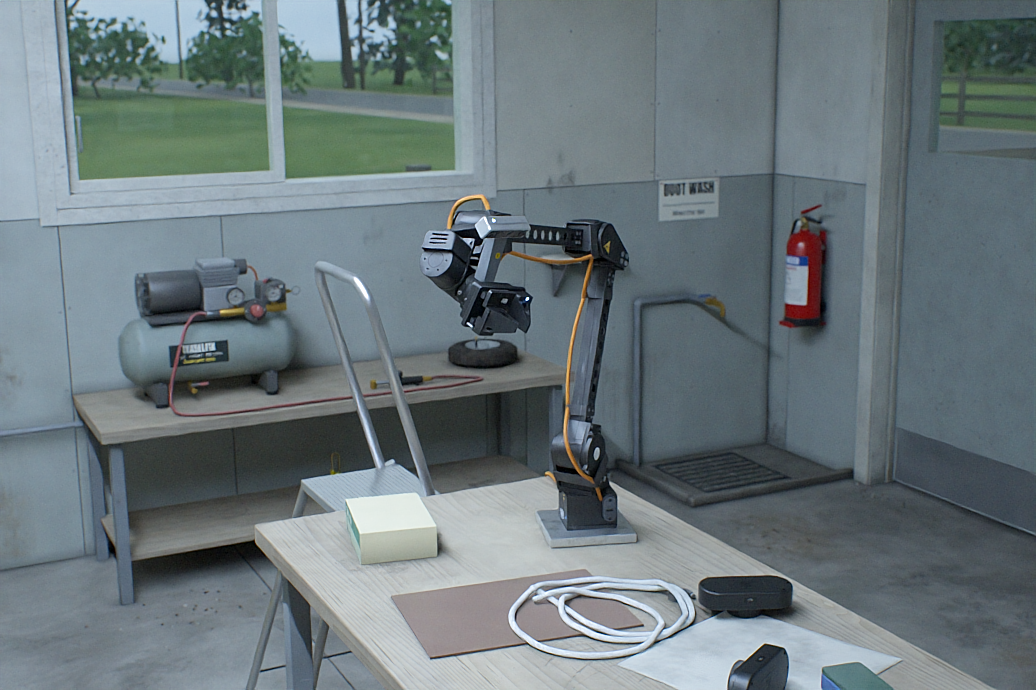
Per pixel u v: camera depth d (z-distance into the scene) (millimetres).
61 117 4587
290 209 5002
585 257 2405
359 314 5206
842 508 5311
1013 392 4988
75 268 4708
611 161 5573
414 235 5247
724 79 5743
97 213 4700
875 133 5320
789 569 4698
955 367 5237
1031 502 4965
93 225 4709
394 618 2215
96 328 4777
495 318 2039
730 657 2057
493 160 5329
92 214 4694
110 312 4789
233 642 4173
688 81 5666
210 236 4896
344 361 3197
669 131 5670
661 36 5570
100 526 4839
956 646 4083
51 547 4849
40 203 4612
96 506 4819
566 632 2143
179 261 4863
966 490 5252
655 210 5711
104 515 4838
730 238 5906
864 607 4373
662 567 2418
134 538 4620
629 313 5747
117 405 4623
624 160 5600
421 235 5260
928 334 5350
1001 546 4890
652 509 2723
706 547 2512
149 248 4808
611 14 5449
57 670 4001
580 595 2287
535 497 2805
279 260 5026
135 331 4533
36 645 4173
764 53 5808
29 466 4763
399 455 5391
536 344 5575
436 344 5374
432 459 5460
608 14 5443
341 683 3892
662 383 5888
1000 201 4948
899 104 5291
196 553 4921
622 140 5578
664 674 2002
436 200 5253
